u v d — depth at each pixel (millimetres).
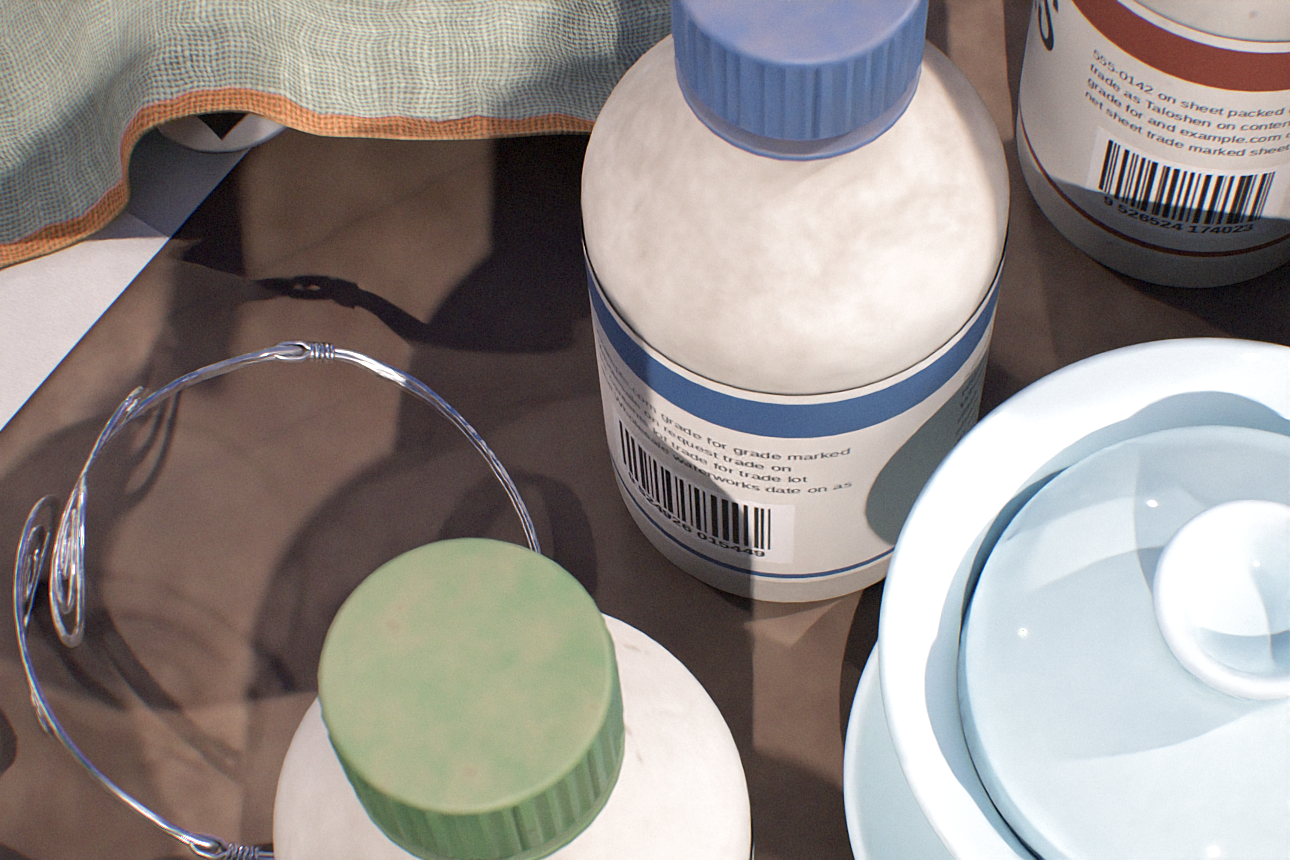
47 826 423
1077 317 458
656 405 381
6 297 468
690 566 431
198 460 452
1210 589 343
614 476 448
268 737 429
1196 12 382
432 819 275
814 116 324
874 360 356
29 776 427
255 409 456
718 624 435
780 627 434
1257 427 377
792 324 350
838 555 414
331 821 313
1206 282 453
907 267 350
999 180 361
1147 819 339
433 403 442
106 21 465
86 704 433
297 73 454
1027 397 370
